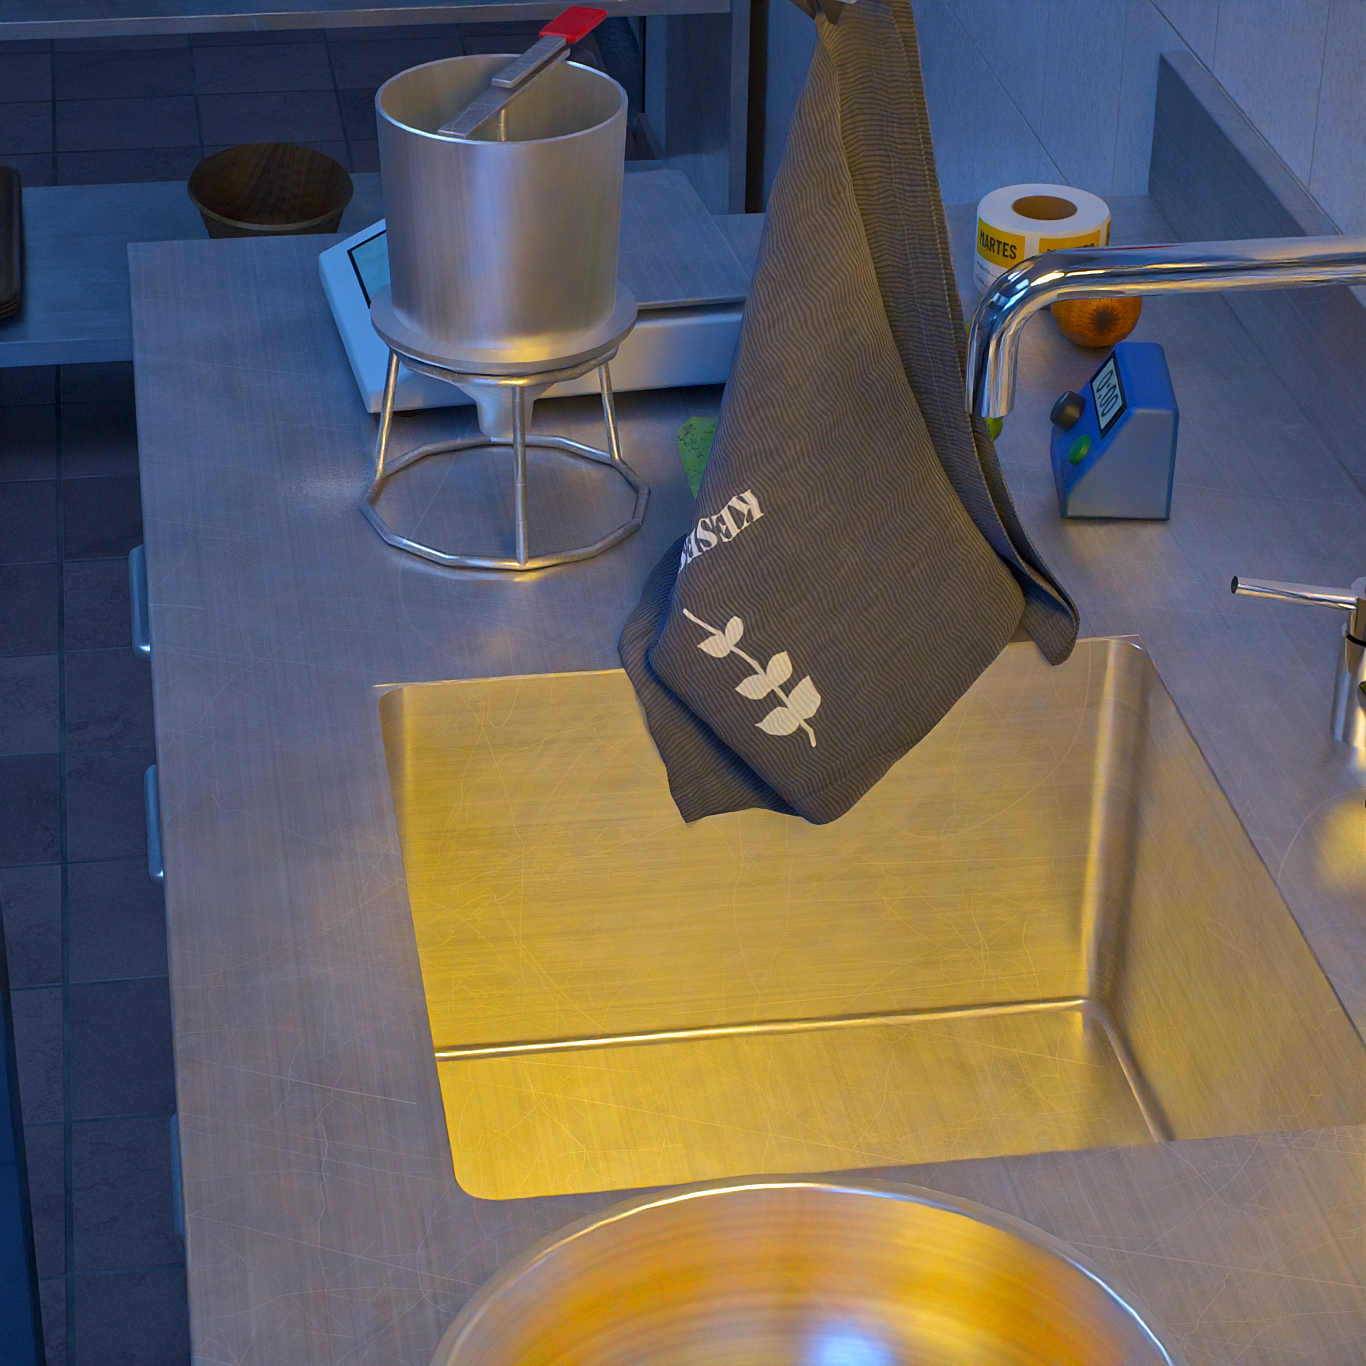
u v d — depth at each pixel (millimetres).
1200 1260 1387
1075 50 2587
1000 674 1824
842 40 1689
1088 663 1830
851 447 1723
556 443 2003
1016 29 2755
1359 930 1591
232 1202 1409
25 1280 2097
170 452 1994
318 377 2084
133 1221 2812
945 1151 1823
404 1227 1397
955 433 1748
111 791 3375
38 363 3853
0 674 3566
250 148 4136
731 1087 1869
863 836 1862
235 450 1997
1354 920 1598
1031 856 1886
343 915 1589
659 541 1909
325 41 5206
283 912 1590
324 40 5209
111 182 4712
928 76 3069
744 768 1813
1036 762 1856
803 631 1747
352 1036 1508
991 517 1760
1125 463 1919
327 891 1606
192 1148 1439
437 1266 1377
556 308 1827
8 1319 2111
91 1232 2799
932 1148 1825
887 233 1730
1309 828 1665
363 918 1587
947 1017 1926
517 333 1827
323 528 1916
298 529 1915
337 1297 1360
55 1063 2994
